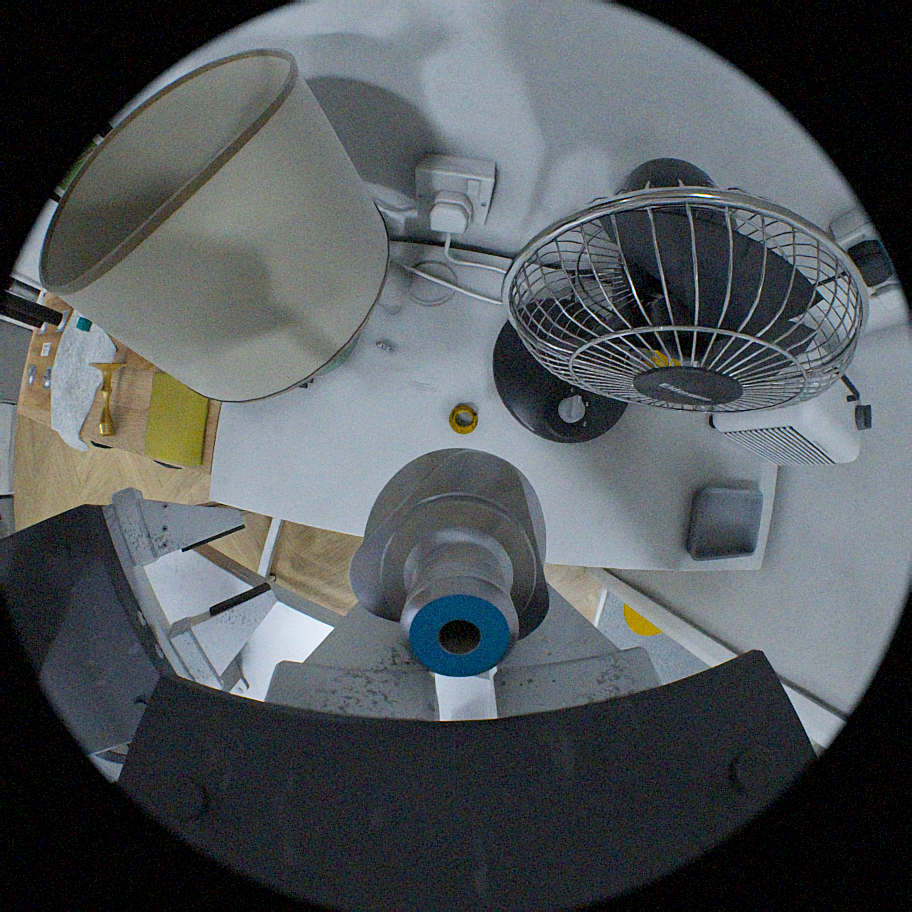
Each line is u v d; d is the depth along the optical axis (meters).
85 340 0.437
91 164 0.080
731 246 0.085
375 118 0.232
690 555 0.465
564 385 0.422
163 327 0.133
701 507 0.437
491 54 0.147
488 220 0.398
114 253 0.076
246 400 0.253
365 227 0.208
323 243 0.171
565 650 0.059
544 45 0.127
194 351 0.165
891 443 0.220
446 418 0.450
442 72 0.172
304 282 0.178
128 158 0.109
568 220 0.124
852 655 0.204
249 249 0.130
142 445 0.462
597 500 0.458
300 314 0.195
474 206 0.333
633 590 0.940
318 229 0.160
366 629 0.066
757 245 0.088
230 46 0.099
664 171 0.159
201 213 0.094
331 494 0.440
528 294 0.455
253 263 0.138
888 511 0.214
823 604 0.309
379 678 0.052
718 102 0.117
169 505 0.109
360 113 0.224
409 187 0.347
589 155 0.246
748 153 0.151
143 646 0.074
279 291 0.167
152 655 0.077
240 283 0.142
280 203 0.125
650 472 0.464
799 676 0.297
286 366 0.229
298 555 1.271
